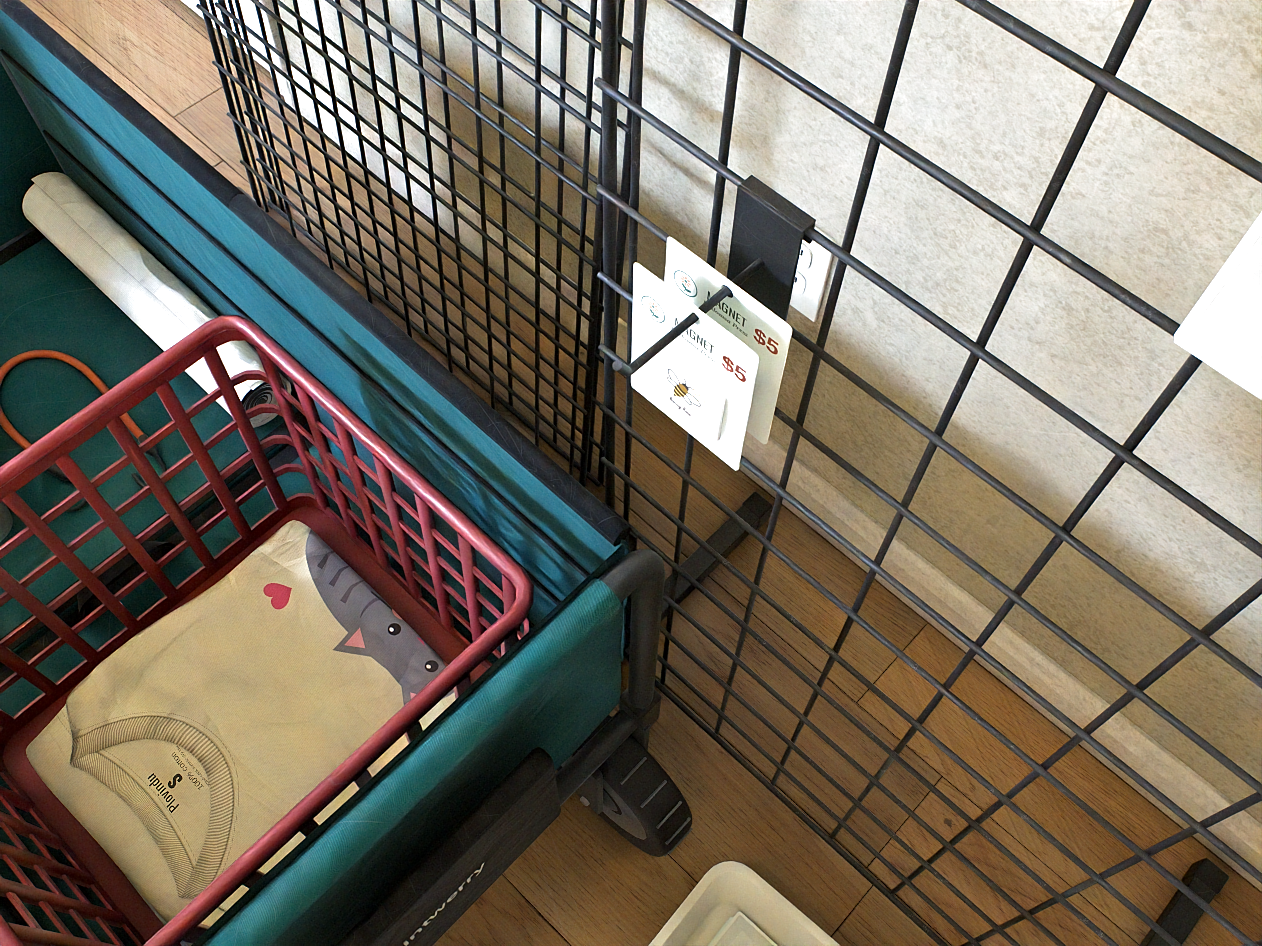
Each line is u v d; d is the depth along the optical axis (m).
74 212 1.180
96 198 1.218
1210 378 0.815
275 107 1.662
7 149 1.175
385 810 0.660
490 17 1.169
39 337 1.181
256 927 0.627
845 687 1.272
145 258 1.165
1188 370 0.442
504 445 0.784
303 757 0.933
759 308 0.562
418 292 1.410
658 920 1.153
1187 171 0.721
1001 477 1.063
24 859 0.812
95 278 1.169
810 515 0.730
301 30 1.221
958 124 0.827
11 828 0.857
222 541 1.078
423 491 0.803
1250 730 1.044
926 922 1.160
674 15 0.968
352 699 0.957
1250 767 1.081
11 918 0.917
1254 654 0.973
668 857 1.182
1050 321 0.889
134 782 0.919
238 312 1.088
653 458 1.404
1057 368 0.917
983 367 0.980
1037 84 0.758
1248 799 0.600
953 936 1.153
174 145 0.899
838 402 1.175
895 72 0.450
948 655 1.293
